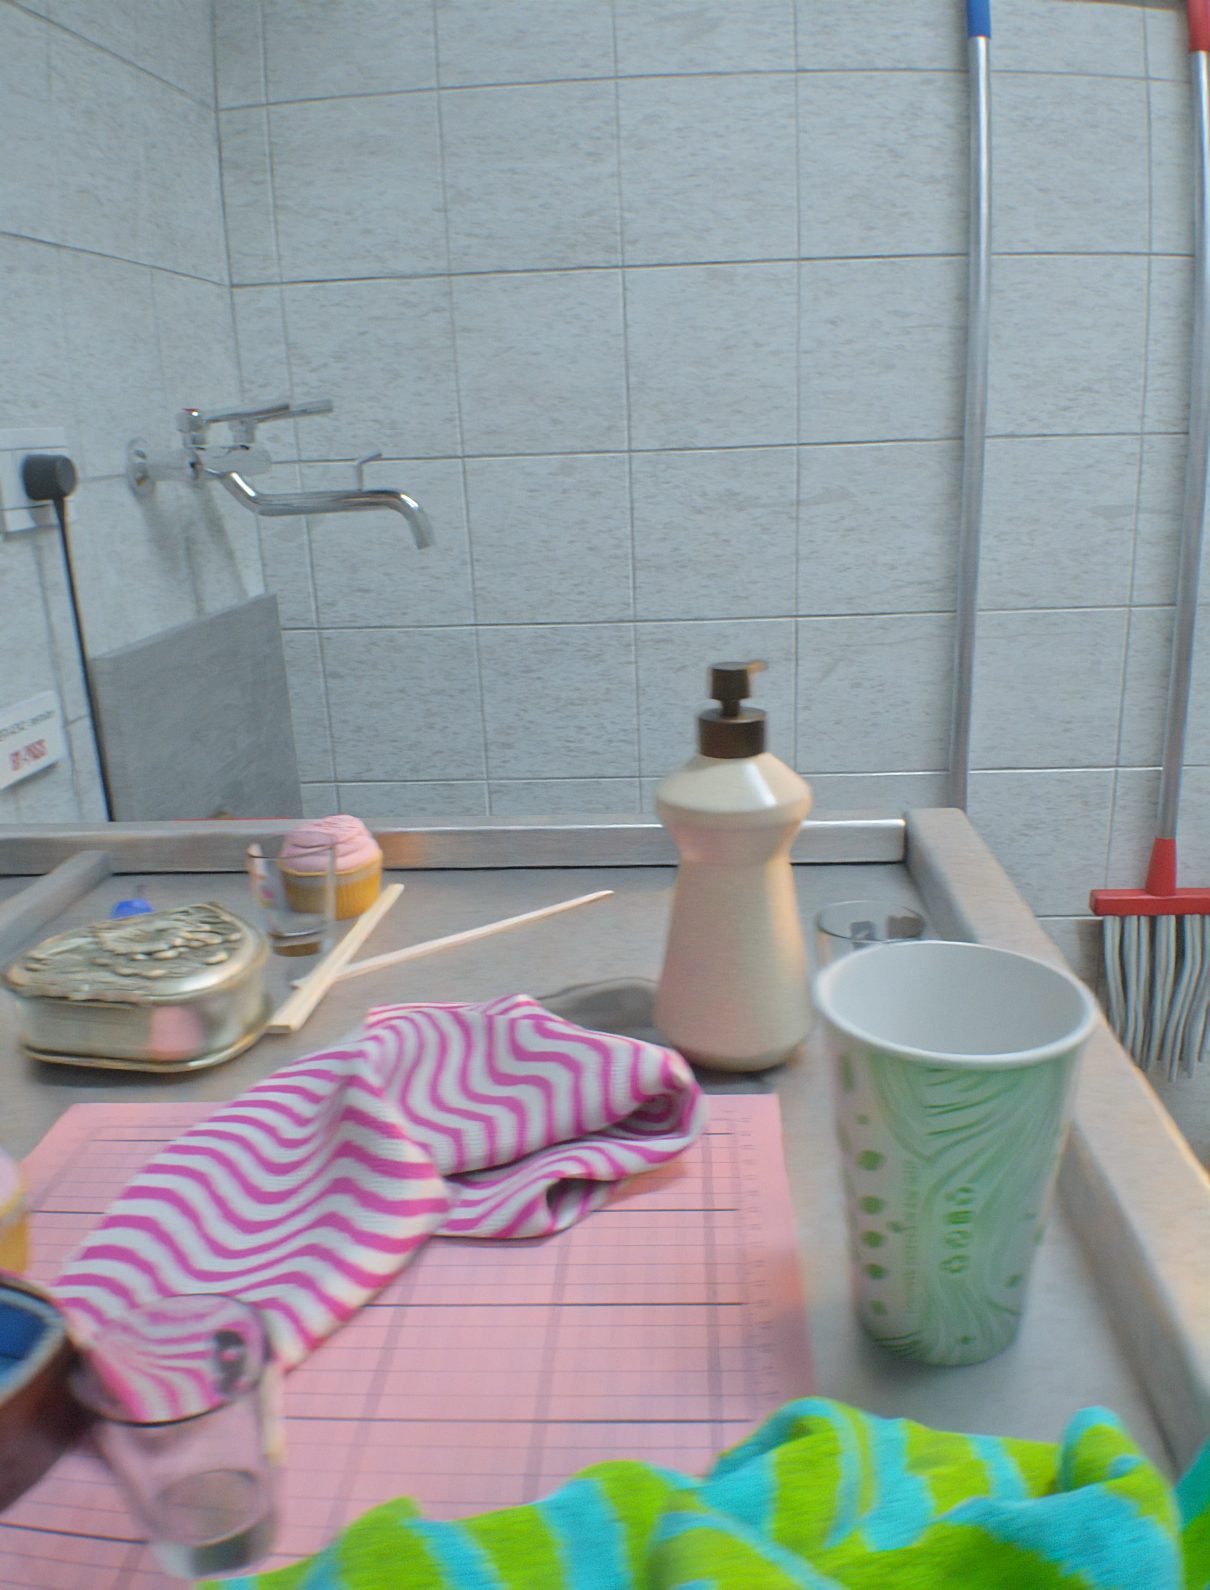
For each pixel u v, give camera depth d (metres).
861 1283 0.383
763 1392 0.361
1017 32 1.342
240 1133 0.483
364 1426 0.354
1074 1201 0.434
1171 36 1.327
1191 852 1.615
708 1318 0.393
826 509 1.514
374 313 1.478
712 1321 0.391
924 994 0.404
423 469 1.528
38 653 1.043
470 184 1.429
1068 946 1.664
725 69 1.376
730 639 1.568
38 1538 0.310
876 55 1.362
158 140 1.262
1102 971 1.672
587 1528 0.270
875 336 1.453
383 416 1.513
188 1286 0.412
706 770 0.519
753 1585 0.225
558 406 1.497
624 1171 0.448
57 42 1.027
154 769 1.210
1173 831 1.562
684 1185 0.462
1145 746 1.577
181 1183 0.451
